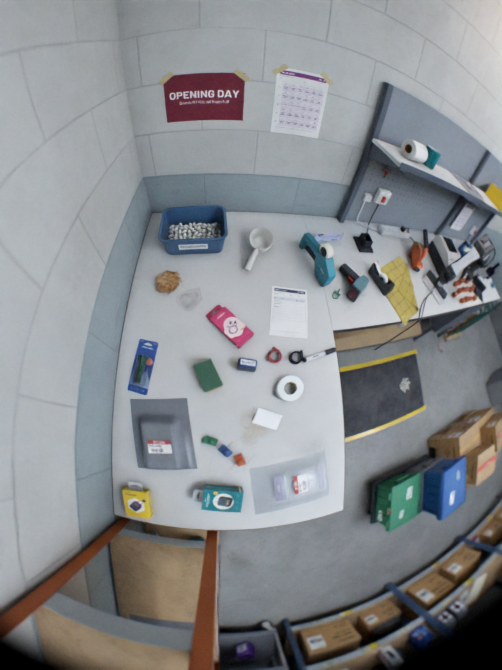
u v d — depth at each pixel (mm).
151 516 367
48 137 310
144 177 970
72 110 358
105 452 479
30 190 299
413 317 806
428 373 1376
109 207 673
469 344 1451
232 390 678
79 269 515
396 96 523
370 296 878
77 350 477
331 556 507
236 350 759
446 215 1006
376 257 1010
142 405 631
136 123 737
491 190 632
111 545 234
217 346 766
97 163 550
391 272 955
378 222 1153
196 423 608
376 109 611
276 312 841
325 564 461
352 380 1453
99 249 626
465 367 1305
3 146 197
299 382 665
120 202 757
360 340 1463
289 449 549
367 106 617
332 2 276
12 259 271
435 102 470
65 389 390
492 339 1403
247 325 813
